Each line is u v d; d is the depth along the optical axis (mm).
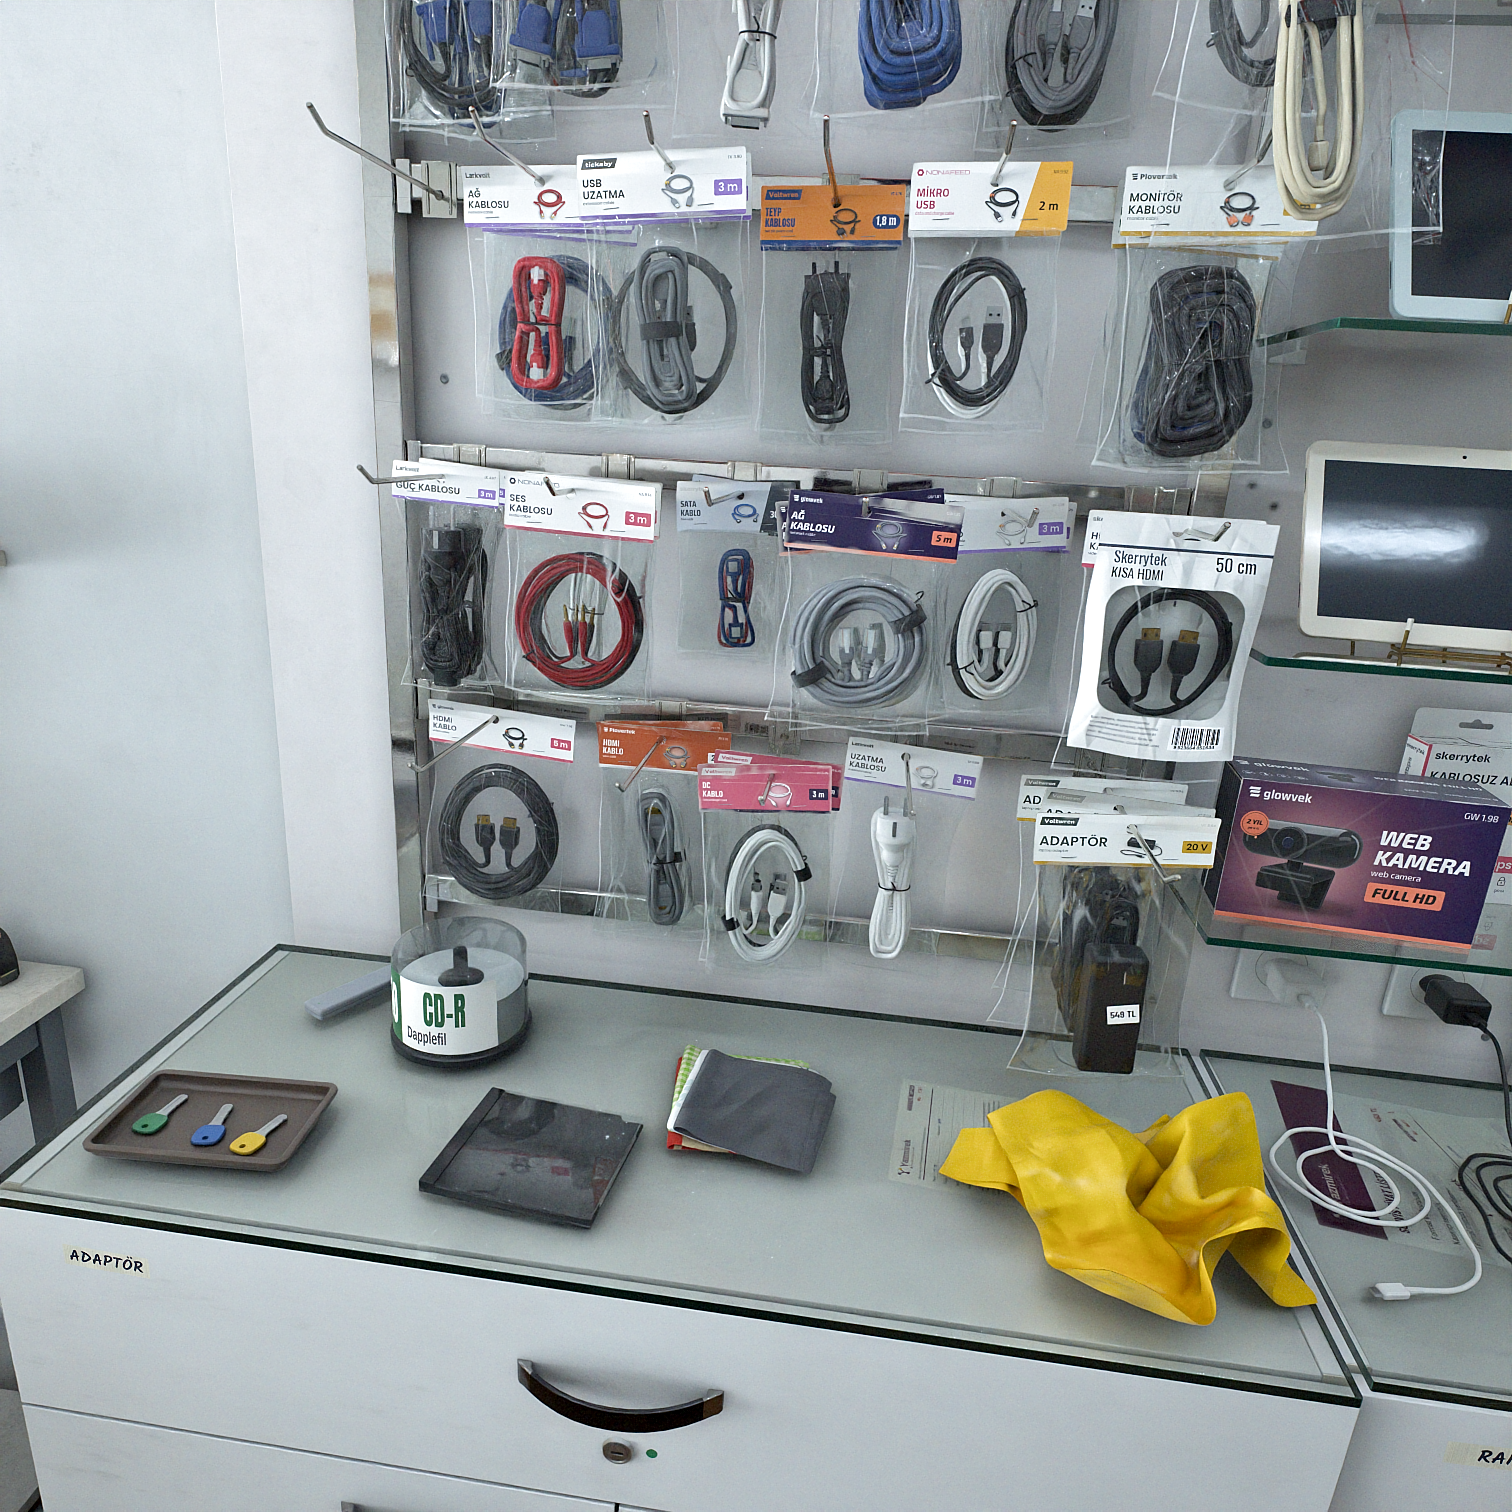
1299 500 923
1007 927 1079
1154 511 918
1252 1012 1072
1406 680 957
